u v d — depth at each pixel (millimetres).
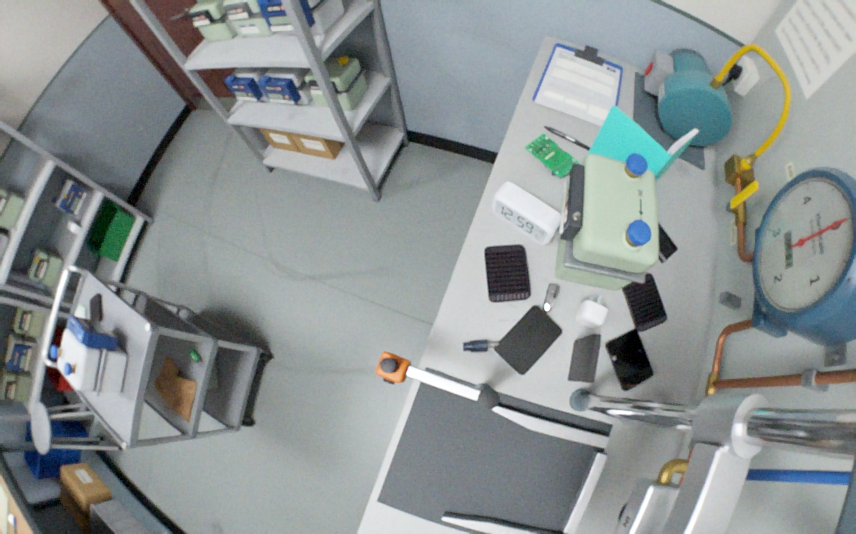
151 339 734
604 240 505
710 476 180
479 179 1759
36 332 968
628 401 400
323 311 1588
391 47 1175
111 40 1036
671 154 530
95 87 1095
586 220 519
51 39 660
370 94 1281
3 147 640
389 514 565
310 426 1442
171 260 1678
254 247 1684
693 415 248
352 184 1631
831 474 148
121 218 1504
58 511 848
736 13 520
